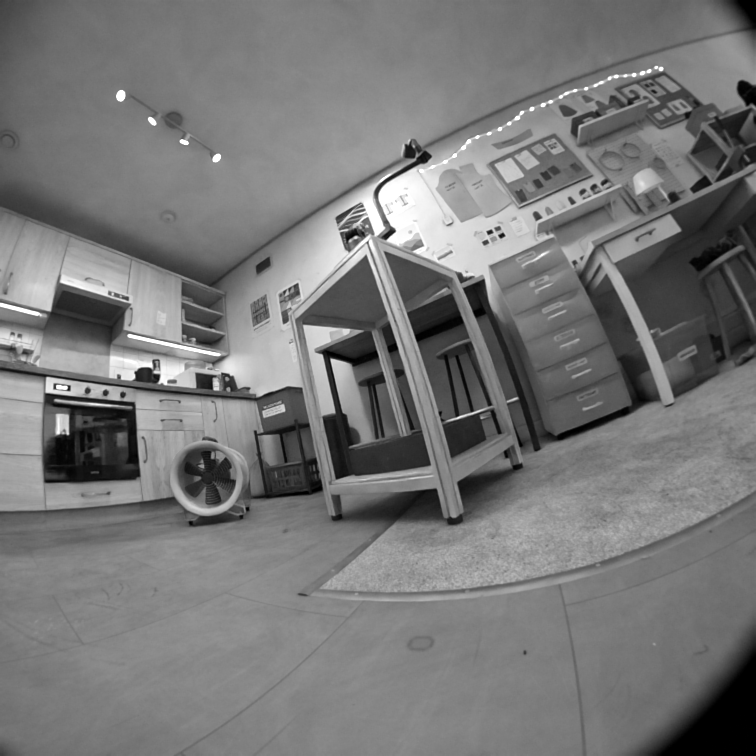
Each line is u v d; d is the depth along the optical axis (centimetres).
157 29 100.5
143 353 250.5
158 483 165.8
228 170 211.4
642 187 95.0
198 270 319.2
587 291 123.5
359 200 249.9
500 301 155.5
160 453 176.3
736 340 74.1
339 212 260.0
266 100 163.9
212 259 308.3
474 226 188.3
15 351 152.3
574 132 143.4
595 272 106.0
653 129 109.5
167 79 131.1
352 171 238.4
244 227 276.3
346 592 41.7
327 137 201.9
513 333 152.0
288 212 271.1
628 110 109.9
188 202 229.9
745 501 11.7
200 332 294.1
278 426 213.7
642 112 108.0
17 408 110.3
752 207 50.1
